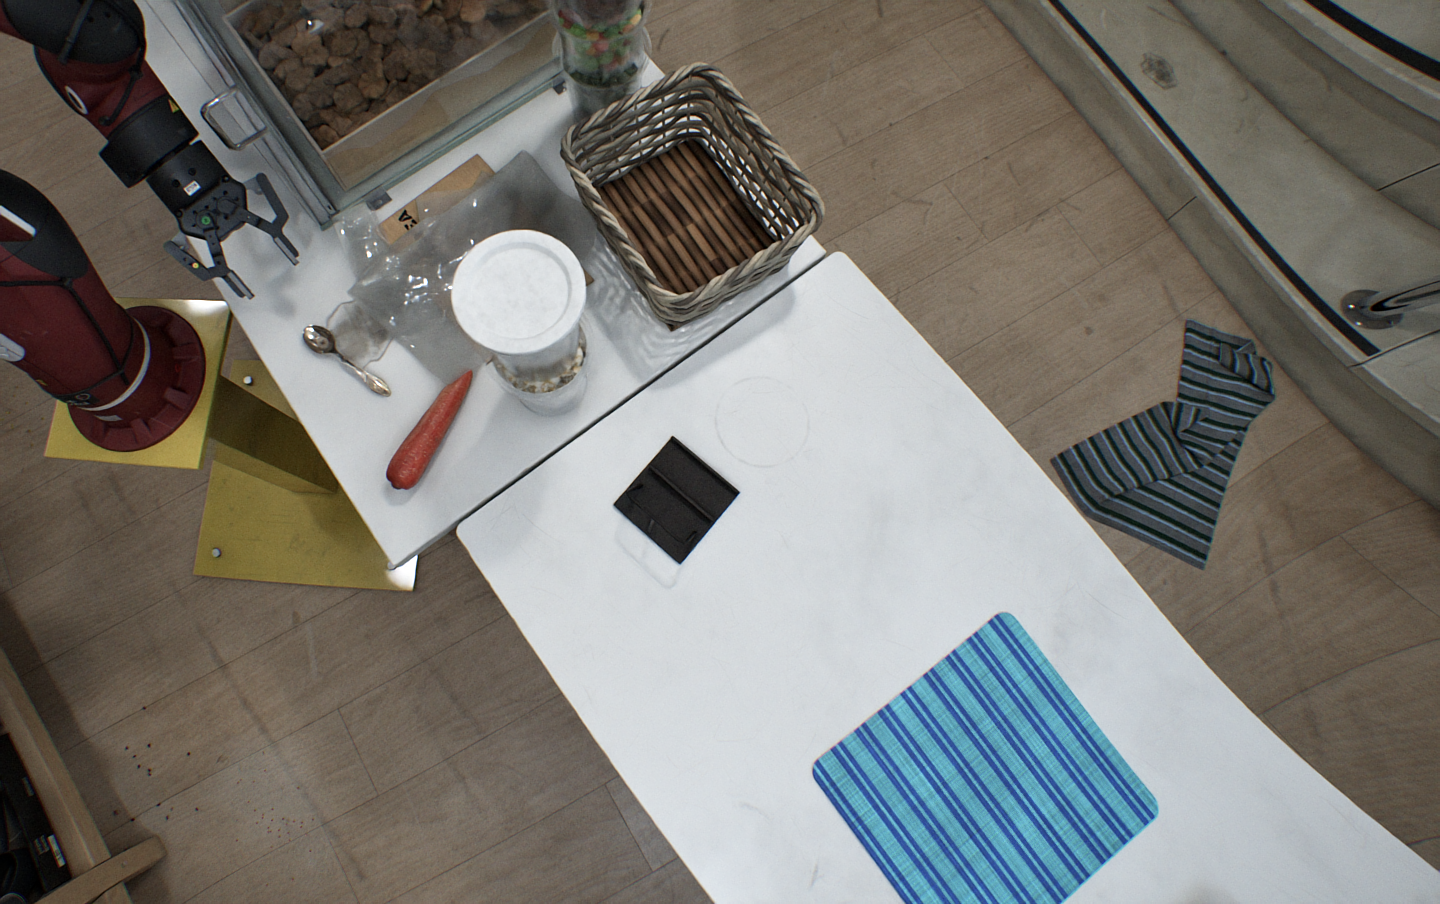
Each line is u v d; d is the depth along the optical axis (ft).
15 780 4.635
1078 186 6.480
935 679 2.836
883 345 3.224
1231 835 2.670
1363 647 5.380
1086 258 6.283
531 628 2.917
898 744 2.773
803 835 2.694
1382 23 5.501
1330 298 5.527
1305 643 5.379
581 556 2.991
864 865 2.658
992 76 6.811
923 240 6.347
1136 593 2.913
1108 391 5.952
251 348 6.156
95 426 3.499
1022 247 6.318
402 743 5.294
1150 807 2.685
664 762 2.775
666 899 4.981
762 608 2.926
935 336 6.104
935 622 2.901
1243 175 5.843
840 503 3.037
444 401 3.074
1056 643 2.868
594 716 2.824
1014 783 2.720
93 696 5.384
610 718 2.822
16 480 5.862
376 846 5.094
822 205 2.933
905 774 2.741
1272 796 2.706
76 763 5.254
